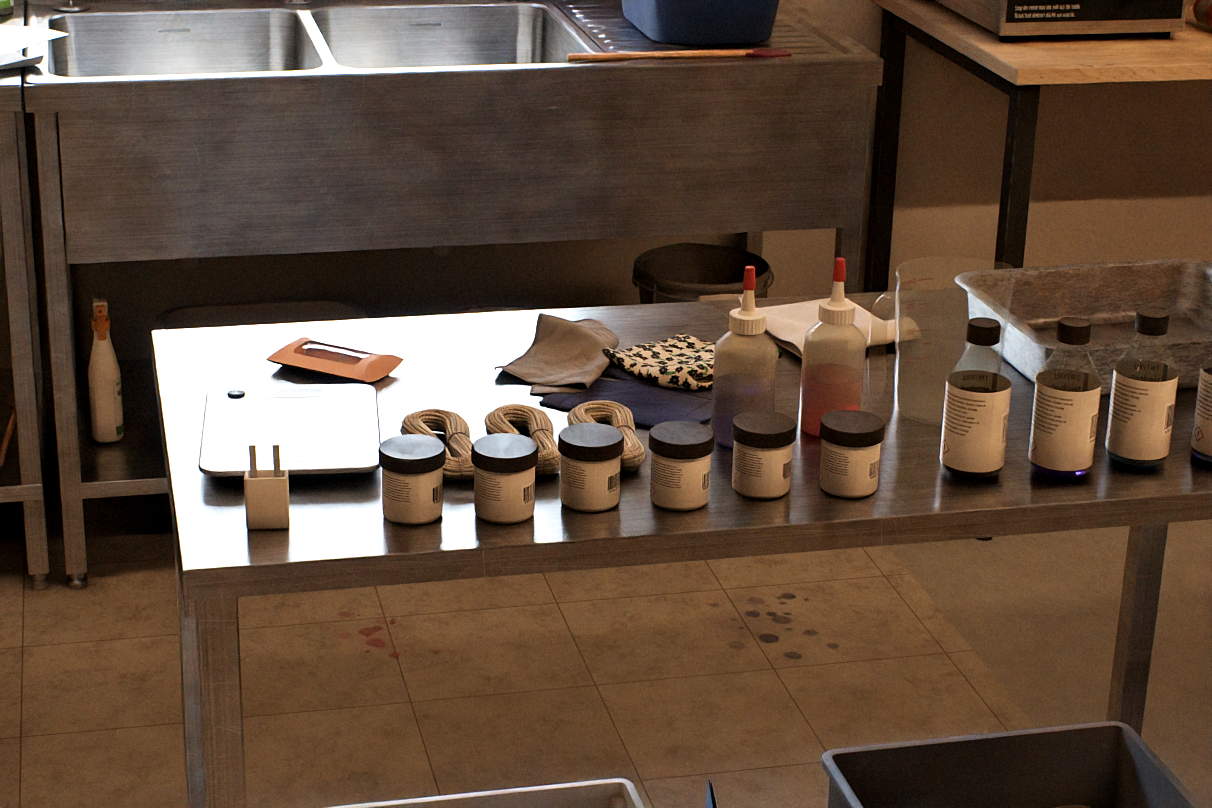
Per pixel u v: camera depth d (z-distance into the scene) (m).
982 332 2.068
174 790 3.259
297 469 2.056
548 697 3.547
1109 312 2.551
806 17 4.138
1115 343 2.291
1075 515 2.079
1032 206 4.715
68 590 3.860
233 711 1.987
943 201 4.664
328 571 1.925
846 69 3.815
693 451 2.007
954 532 2.056
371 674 3.604
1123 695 2.851
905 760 2.682
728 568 4.005
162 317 4.114
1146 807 2.676
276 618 3.780
